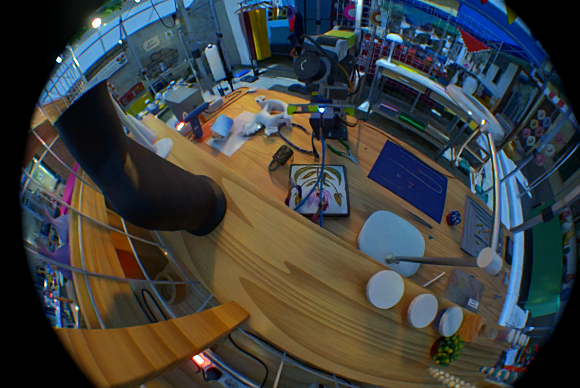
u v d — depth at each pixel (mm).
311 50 222
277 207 228
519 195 1038
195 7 1243
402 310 159
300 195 411
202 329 82
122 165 74
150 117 395
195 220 159
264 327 158
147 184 94
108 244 143
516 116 468
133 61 1177
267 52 1814
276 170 496
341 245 204
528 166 1361
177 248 200
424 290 168
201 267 190
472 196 445
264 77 2312
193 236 209
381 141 550
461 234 384
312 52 224
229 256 198
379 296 147
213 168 262
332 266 192
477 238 364
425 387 79
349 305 170
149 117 397
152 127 356
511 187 1172
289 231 213
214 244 205
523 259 675
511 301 505
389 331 148
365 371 121
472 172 1379
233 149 542
